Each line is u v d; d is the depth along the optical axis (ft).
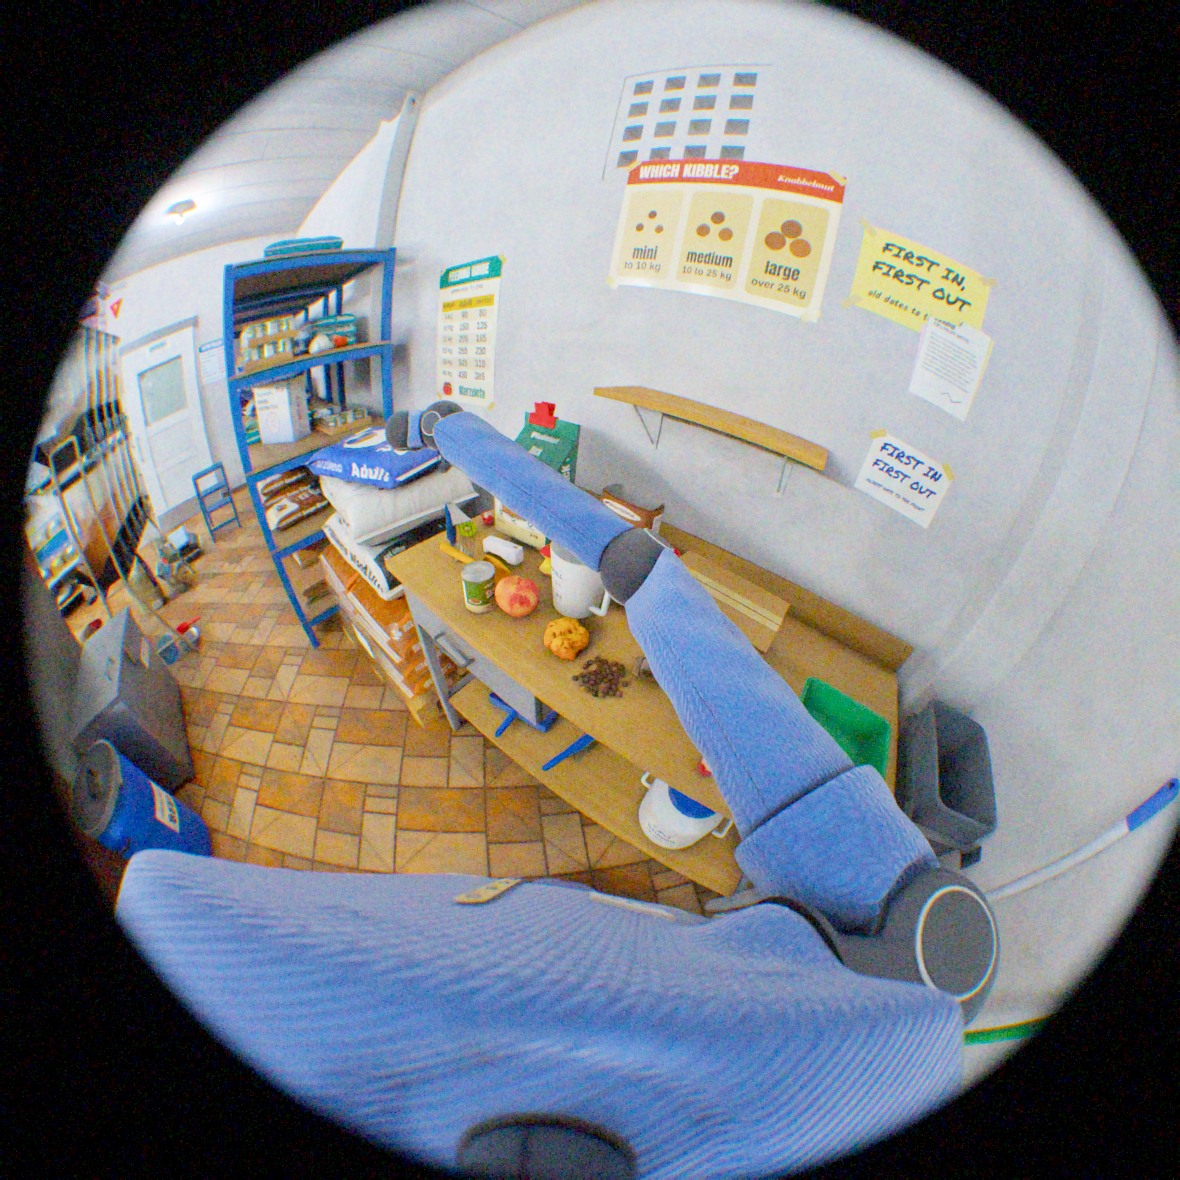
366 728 4.083
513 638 2.354
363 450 3.119
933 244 1.077
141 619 3.337
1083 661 0.930
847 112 0.681
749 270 1.931
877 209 1.156
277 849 2.279
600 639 2.483
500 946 0.243
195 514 6.919
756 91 0.861
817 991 0.176
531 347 3.256
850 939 0.340
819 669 2.546
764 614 2.315
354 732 3.972
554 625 2.352
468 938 0.249
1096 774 0.521
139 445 3.631
